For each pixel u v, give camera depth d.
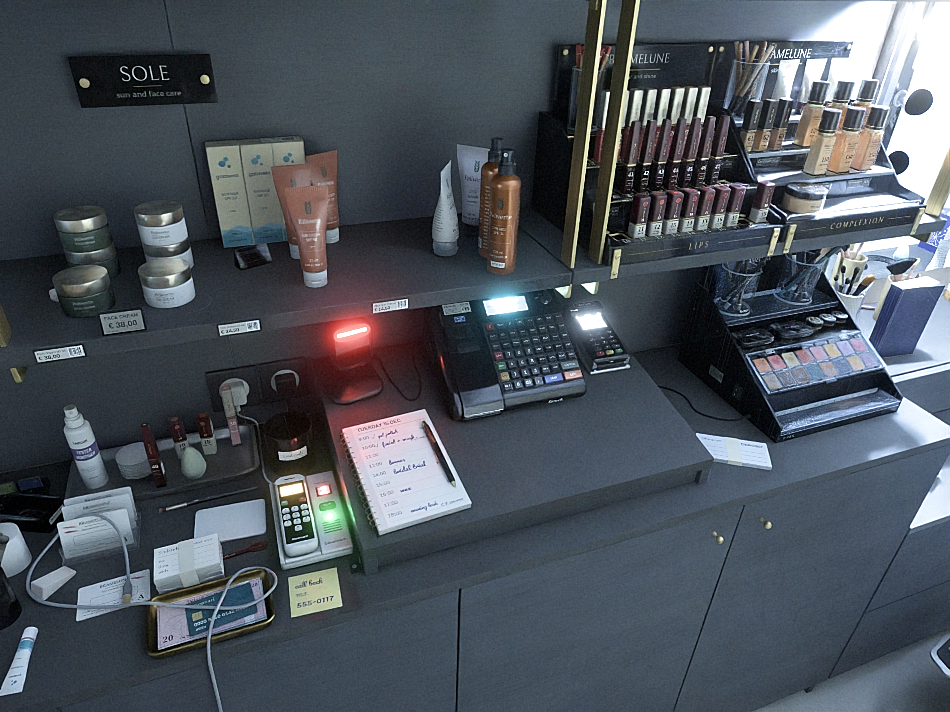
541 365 1.147
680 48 1.125
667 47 1.115
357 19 0.942
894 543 1.420
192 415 1.169
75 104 0.873
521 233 1.083
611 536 1.021
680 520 1.068
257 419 1.222
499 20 1.013
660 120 1.055
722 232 1.030
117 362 1.071
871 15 1.254
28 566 0.937
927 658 1.856
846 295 1.512
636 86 1.131
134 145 0.922
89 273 0.808
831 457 1.196
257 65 0.926
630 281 1.377
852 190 1.198
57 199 0.922
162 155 0.941
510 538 1.009
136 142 0.921
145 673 0.811
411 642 0.978
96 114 0.887
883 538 1.387
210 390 1.147
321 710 0.984
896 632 1.709
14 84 0.839
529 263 0.981
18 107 0.852
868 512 1.300
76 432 1.007
